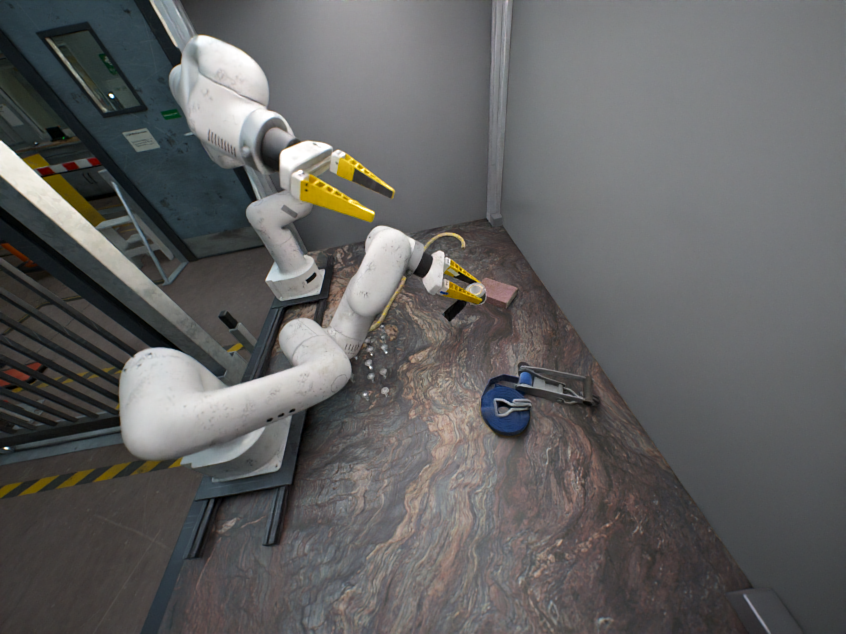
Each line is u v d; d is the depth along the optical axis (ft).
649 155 1.263
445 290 1.873
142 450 0.962
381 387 2.073
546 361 2.033
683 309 1.236
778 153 0.835
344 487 1.634
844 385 0.787
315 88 2.532
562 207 2.048
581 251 1.915
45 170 10.502
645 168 1.296
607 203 1.583
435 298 2.680
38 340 3.495
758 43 0.834
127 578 3.683
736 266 1.000
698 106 1.027
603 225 1.649
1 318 3.216
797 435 0.914
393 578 1.329
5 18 5.691
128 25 5.954
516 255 2.980
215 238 9.415
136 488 4.500
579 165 1.767
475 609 1.221
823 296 0.796
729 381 1.097
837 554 0.870
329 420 1.945
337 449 1.796
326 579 1.360
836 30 0.689
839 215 0.739
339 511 1.553
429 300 2.672
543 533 1.367
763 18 0.813
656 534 1.308
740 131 0.916
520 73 2.302
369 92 2.597
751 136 0.890
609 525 1.354
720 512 1.239
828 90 0.719
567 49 1.678
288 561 1.429
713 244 1.063
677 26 1.047
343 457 1.756
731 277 1.022
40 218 2.448
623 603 1.174
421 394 1.987
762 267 0.925
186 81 1.254
